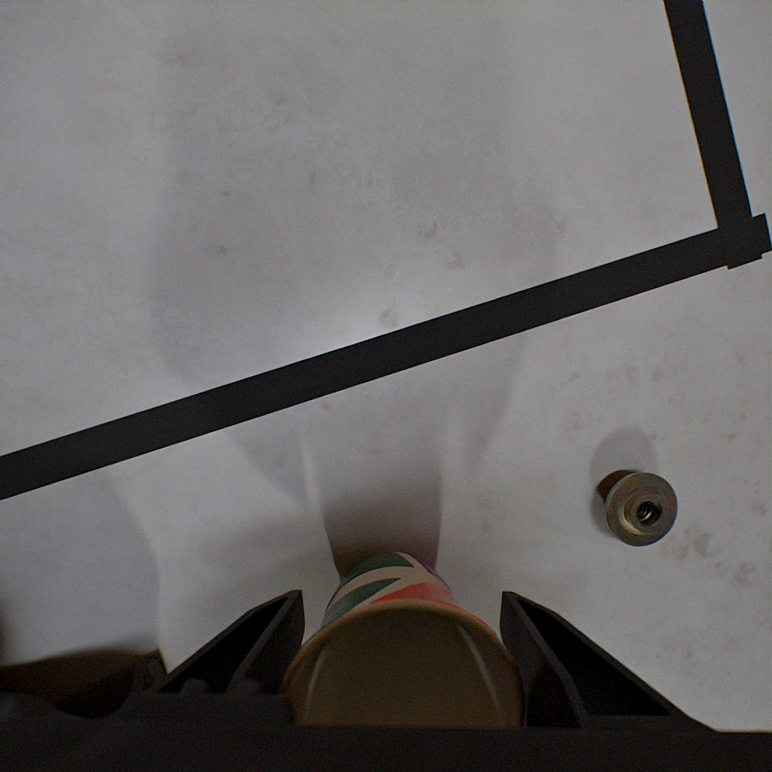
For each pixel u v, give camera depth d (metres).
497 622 0.139
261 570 0.130
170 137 0.118
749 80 0.131
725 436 0.140
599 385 0.135
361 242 0.125
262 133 0.120
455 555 0.135
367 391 0.129
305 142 0.121
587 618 0.141
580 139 0.128
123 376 0.122
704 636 0.146
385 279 0.126
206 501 0.127
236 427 0.126
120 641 0.128
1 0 0.112
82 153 0.116
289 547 0.130
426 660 0.118
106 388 0.122
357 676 0.113
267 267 0.123
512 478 0.135
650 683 0.146
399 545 0.134
